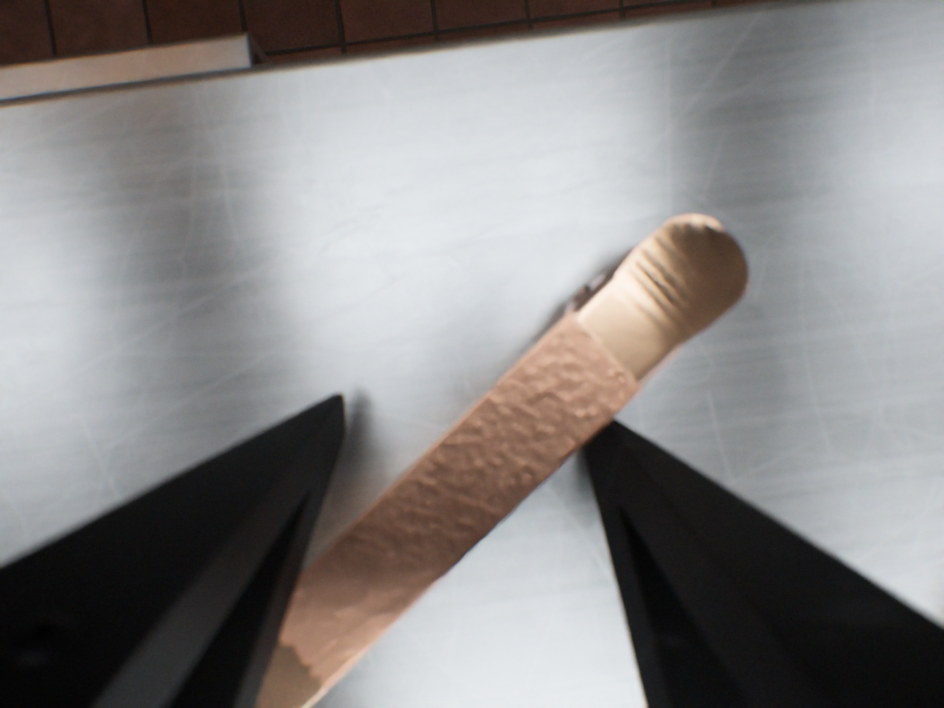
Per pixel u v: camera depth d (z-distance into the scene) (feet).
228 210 0.369
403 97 0.368
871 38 0.373
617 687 0.392
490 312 0.376
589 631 0.389
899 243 0.380
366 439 0.379
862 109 0.375
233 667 0.243
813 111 0.375
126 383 0.373
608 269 0.377
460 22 3.239
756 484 0.387
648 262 0.306
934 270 0.382
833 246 0.379
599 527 0.386
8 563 0.179
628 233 0.376
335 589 0.314
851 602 0.196
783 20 0.371
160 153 0.366
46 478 0.375
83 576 0.178
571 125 0.371
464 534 0.314
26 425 0.373
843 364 0.384
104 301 0.370
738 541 0.227
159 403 0.374
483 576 0.386
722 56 0.371
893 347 0.384
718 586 0.212
